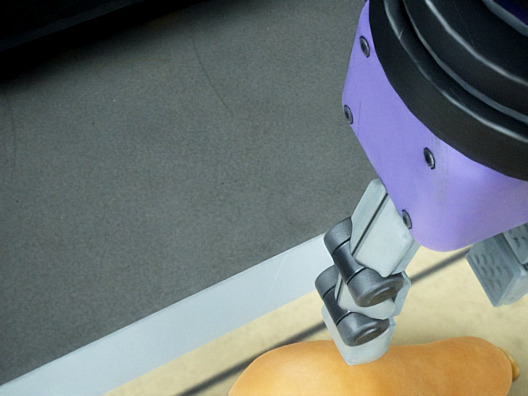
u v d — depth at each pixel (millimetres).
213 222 1689
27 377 468
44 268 1620
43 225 1667
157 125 1802
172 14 1962
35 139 1769
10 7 1700
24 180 1717
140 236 1665
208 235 1673
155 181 1731
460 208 226
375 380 401
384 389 401
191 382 469
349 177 1758
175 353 479
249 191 1729
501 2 227
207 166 1755
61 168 1736
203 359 476
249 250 1661
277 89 1866
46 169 1733
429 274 510
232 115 1824
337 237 289
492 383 443
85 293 1598
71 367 472
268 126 1814
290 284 504
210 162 1761
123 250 1648
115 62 1883
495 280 337
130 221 1681
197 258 1647
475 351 447
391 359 418
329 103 1853
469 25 198
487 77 198
